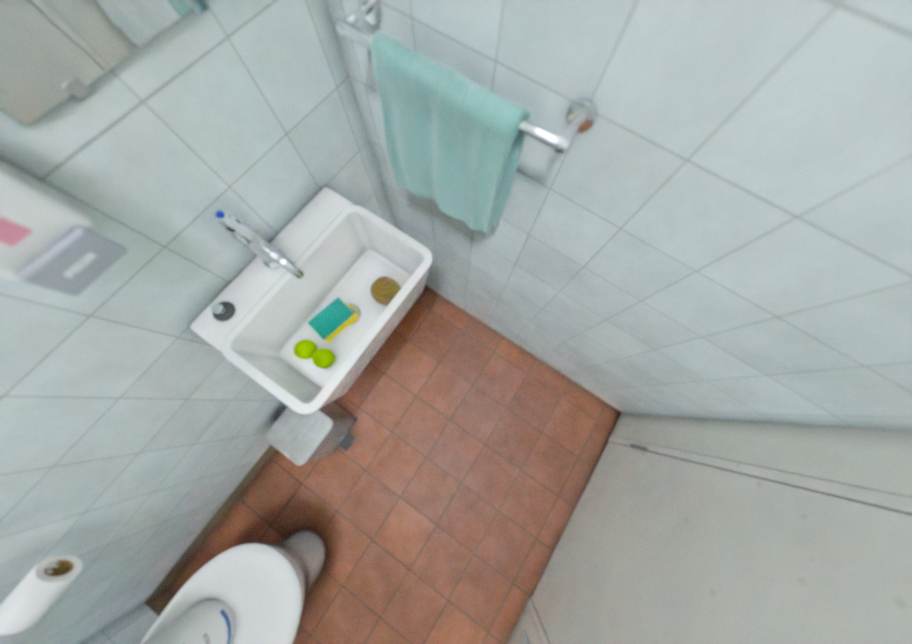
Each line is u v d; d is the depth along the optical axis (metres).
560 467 1.320
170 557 1.047
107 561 0.783
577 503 1.285
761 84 0.283
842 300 0.403
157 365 0.589
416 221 0.962
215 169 0.481
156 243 0.469
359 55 0.535
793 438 0.673
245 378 0.845
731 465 0.765
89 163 0.361
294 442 1.058
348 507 1.254
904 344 0.403
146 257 0.468
